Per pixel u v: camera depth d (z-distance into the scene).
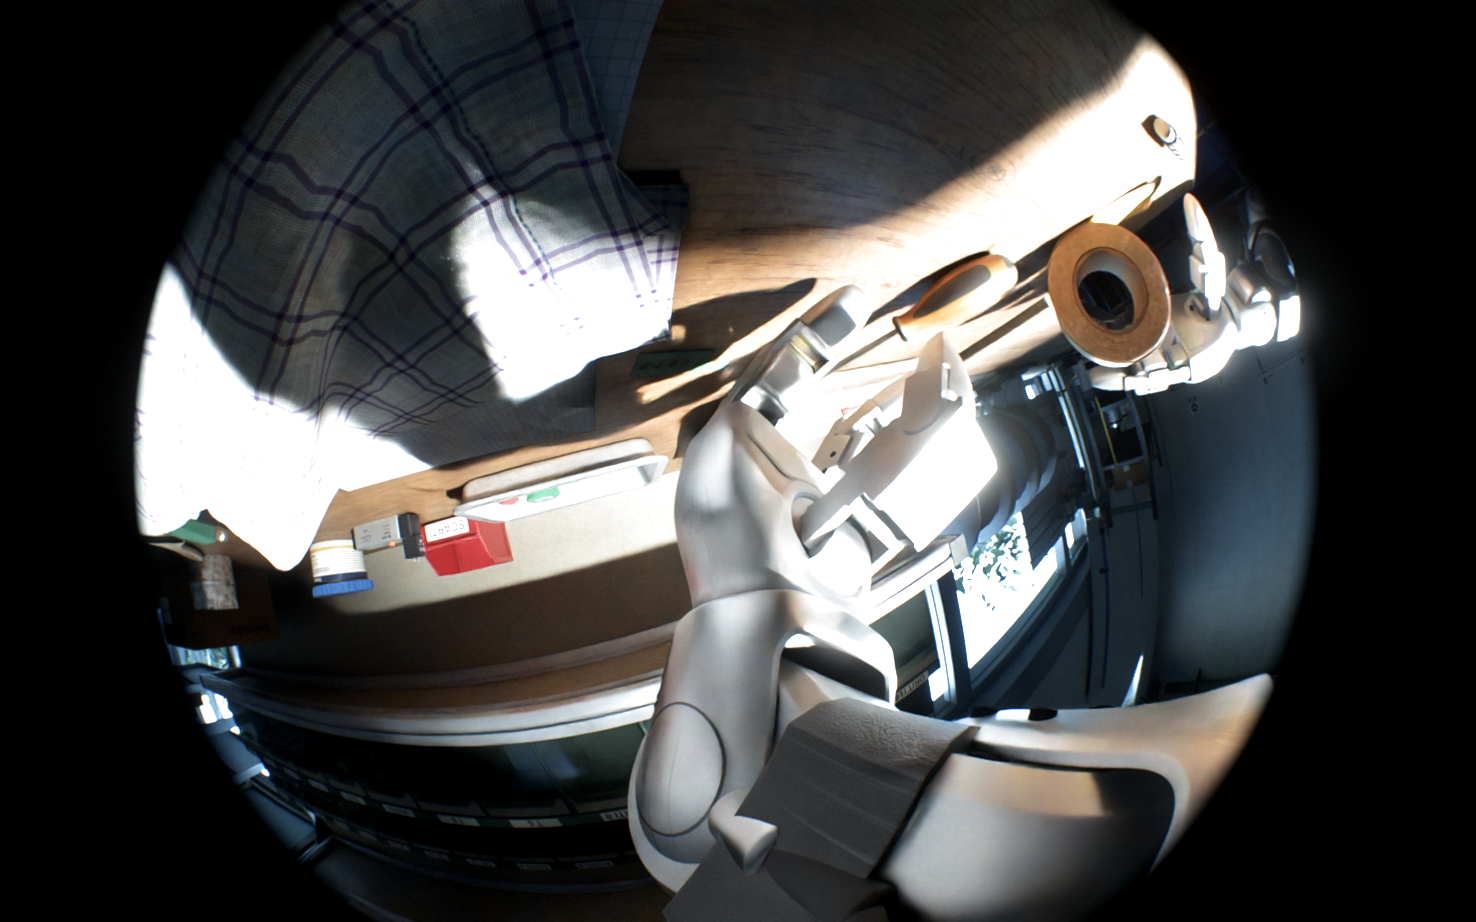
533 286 0.085
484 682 0.400
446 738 0.207
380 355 0.070
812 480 0.122
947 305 0.165
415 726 0.196
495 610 0.453
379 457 0.147
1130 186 0.057
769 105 0.059
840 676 0.088
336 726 0.135
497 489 0.258
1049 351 0.602
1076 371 0.795
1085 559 1.169
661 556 0.548
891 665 0.068
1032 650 0.880
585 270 0.089
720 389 0.268
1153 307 0.081
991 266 0.141
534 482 0.270
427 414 0.111
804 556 0.085
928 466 0.074
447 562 0.378
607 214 0.072
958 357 0.100
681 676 0.057
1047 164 0.069
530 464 0.278
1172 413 1.622
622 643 0.485
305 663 0.240
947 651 0.873
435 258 0.060
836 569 0.087
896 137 0.071
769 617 0.059
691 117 0.059
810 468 0.128
